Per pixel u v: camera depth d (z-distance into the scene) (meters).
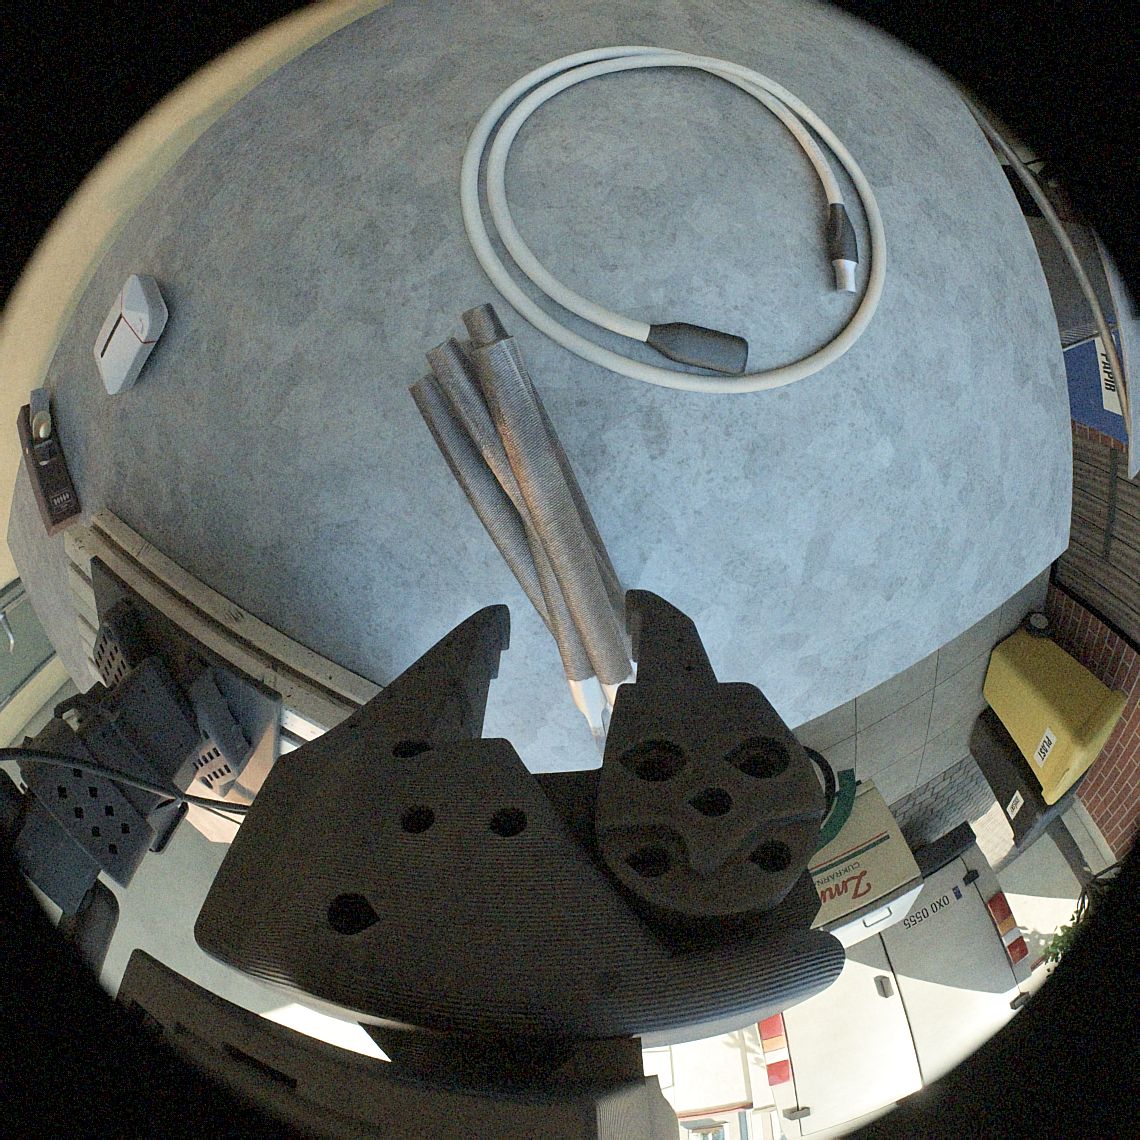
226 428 0.142
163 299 0.110
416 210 0.111
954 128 0.060
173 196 0.084
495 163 0.099
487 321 0.127
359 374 0.137
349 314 0.127
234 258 0.109
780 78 0.074
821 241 0.111
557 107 0.092
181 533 0.162
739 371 0.127
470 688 0.081
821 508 0.157
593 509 0.159
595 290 0.126
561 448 0.147
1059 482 0.141
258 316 0.123
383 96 0.083
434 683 0.075
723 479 0.153
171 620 0.135
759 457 0.149
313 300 0.123
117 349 0.100
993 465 0.143
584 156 0.103
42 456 0.120
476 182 0.104
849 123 0.080
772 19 0.052
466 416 0.127
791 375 0.130
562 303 0.123
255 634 0.171
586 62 0.078
